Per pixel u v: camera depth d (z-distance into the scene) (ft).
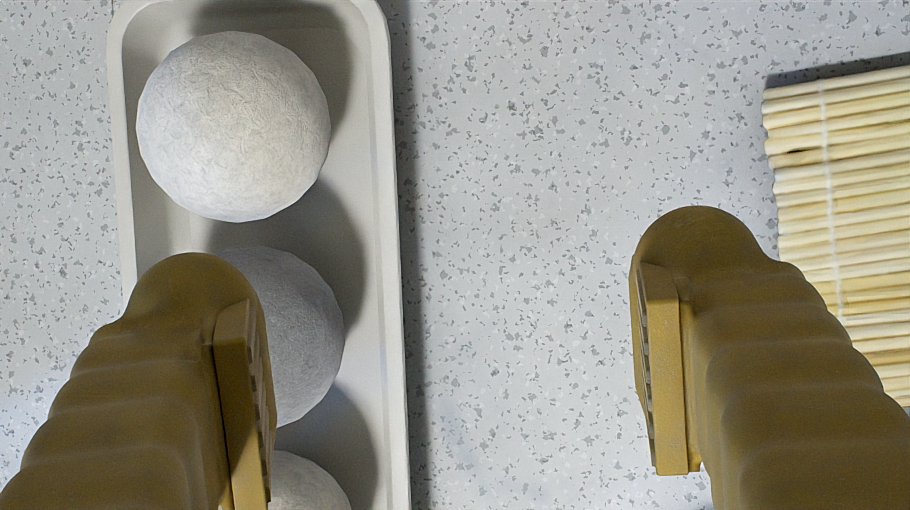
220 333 0.681
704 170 1.405
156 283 0.739
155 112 1.312
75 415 0.584
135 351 0.687
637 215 1.428
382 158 1.389
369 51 1.467
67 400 0.616
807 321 0.625
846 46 1.357
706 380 0.590
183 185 1.326
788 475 0.444
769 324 0.626
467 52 1.454
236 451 0.680
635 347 0.779
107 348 0.695
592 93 1.425
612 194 1.432
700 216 0.744
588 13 1.417
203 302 0.730
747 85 1.385
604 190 1.433
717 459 0.572
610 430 1.462
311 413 1.536
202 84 1.294
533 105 1.442
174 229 1.541
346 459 1.532
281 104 1.311
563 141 1.438
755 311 0.648
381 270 1.405
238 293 0.749
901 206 1.330
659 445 0.685
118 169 1.464
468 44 1.452
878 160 1.330
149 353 0.684
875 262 1.345
